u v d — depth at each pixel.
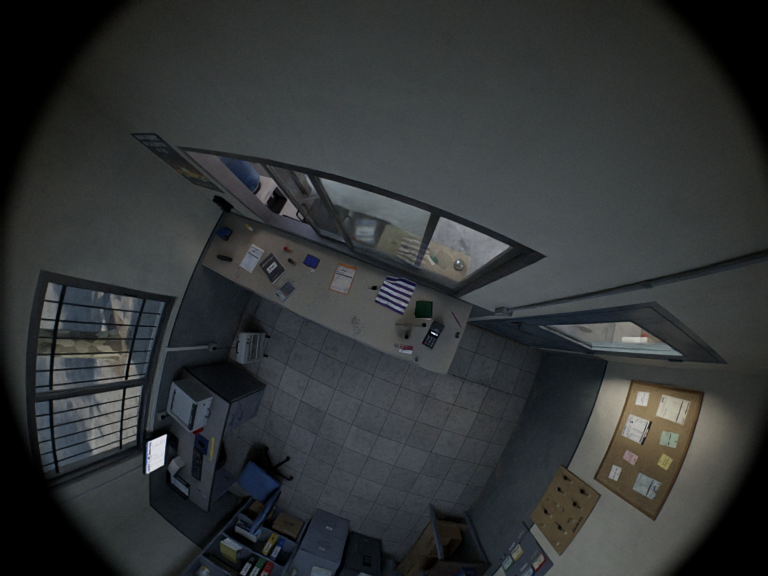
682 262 0.262
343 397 2.303
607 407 1.198
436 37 0.173
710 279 0.229
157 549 0.680
